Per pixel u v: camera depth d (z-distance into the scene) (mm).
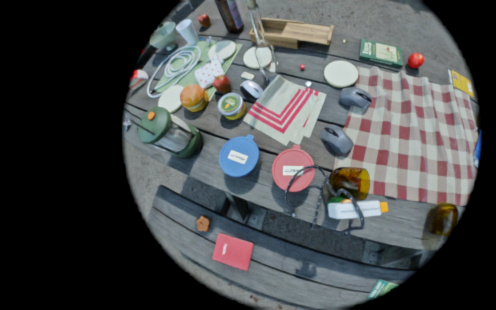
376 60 601
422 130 495
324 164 462
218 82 511
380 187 432
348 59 625
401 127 501
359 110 527
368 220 402
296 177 385
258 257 623
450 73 594
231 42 652
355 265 603
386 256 868
